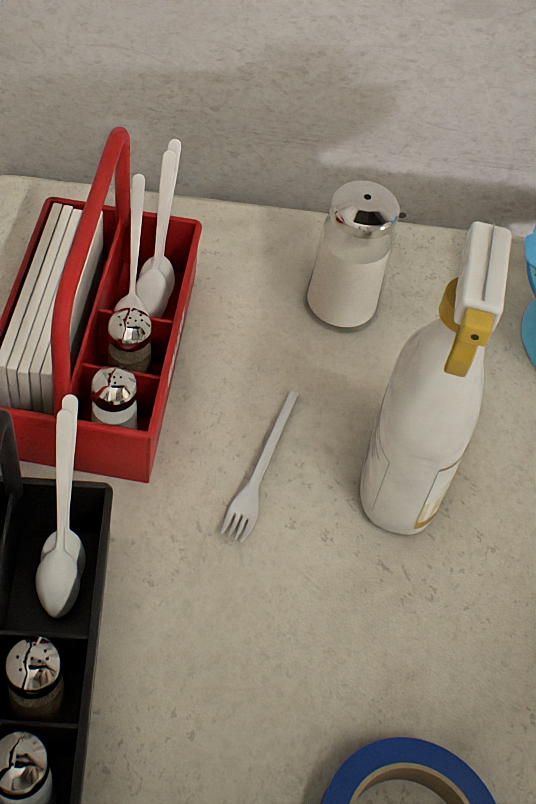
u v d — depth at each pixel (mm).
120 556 777
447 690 728
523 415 882
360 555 790
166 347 872
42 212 903
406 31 987
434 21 976
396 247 998
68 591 729
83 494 743
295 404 874
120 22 1013
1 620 713
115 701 709
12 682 632
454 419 701
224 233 995
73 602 735
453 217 1156
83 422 769
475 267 629
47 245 854
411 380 712
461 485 834
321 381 891
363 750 675
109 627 742
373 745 677
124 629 742
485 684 733
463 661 742
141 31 1018
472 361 641
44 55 1052
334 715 712
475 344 611
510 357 921
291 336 921
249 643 741
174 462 831
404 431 713
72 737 652
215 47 1023
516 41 982
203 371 890
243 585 768
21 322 803
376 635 750
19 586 754
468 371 692
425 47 998
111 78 1064
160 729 699
